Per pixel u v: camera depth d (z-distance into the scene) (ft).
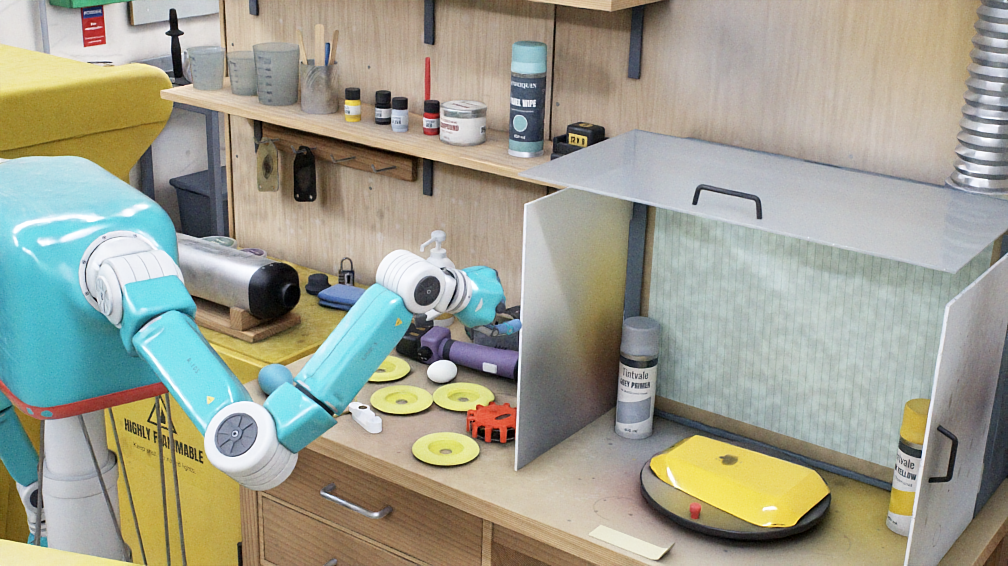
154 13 16.756
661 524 6.694
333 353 5.450
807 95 7.384
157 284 5.842
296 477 7.893
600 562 6.526
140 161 17.153
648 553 6.426
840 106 7.290
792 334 7.179
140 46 16.838
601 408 7.775
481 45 8.602
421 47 8.898
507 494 6.930
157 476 9.366
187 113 17.733
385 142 8.375
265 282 8.566
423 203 9.274
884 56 7.068
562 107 8.366
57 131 9.868
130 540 9.797
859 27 7.104
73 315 6.082
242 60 9.936
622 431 7.576
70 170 6.798
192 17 17.416
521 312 6.812
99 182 6.616
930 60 6.931
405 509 7.412
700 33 7.663
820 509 6.674
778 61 7.429
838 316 6.989
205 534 9.221
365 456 7.317
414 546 7.453
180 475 9.199
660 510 6.657
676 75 7.830
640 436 7.562
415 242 9.421
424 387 8.126
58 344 6.096
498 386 8.171
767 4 7.374
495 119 8.702
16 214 6.113
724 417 7.585
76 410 6.272
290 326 8.946
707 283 7.404
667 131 7.971
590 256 7.245
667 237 7.474
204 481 9.054
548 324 7.048
